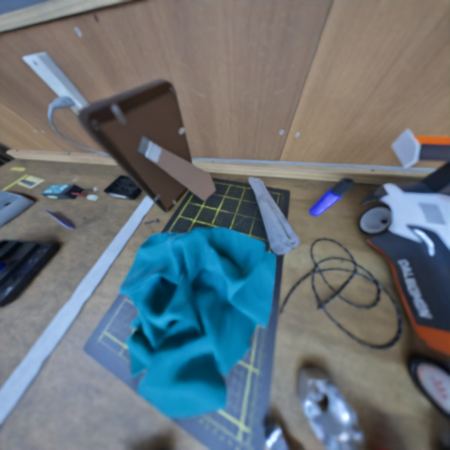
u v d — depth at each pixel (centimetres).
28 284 23.0
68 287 22.1
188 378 12.1
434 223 15.1
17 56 24.1
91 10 17.6
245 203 28.7
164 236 24.6
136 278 19.7
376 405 12.9
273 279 19.0
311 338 16.0
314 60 17.3
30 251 25.3
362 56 16.2
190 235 20.0
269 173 32.5
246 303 17.3
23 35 21.3
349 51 16.1
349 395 13.4
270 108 22.9
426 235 14.9
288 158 30.6
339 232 23.3
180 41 18.3
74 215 31.8
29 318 20.0
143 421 13.6
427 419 12.2
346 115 21.5
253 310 16.8
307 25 15.2
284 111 22.8
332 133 24.2
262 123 25.2
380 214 20.9
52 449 13.1
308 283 19.3
